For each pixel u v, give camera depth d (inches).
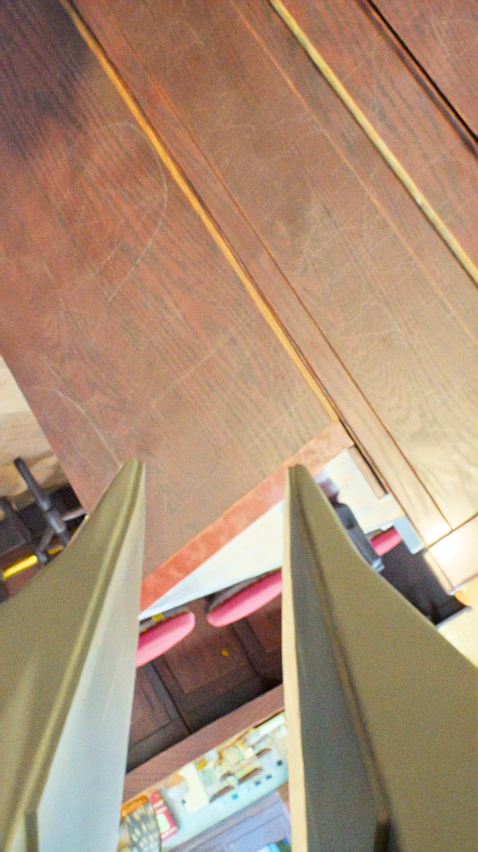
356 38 42.15
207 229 49.19
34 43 55.01
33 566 134.82
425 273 41.48
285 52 44.35
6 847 2.98
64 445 56.38
